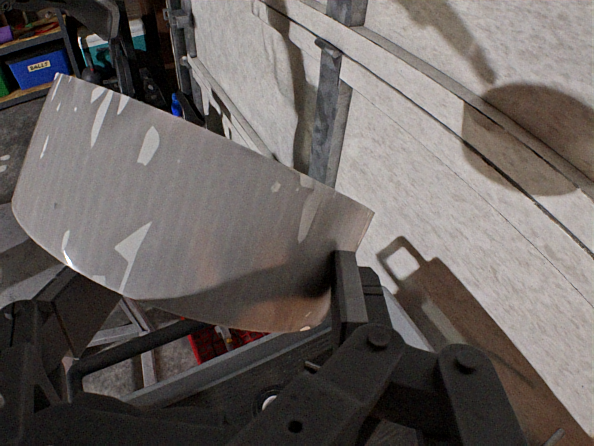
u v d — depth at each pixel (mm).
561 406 408
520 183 355
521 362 460
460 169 427
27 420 51
